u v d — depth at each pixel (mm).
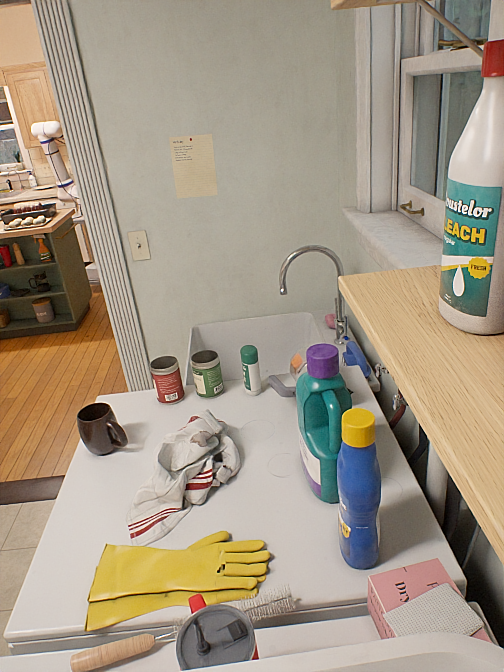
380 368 1206
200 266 1922
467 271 480
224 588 774
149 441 1149
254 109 1680
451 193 480
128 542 890
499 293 476
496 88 422
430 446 939
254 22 1563
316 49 1608
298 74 1638
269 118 1695
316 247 1549
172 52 1588
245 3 1538
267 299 2002
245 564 811
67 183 4614
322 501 931
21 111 5138
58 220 3914
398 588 676
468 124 453
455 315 512
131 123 1677
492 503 309
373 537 762
